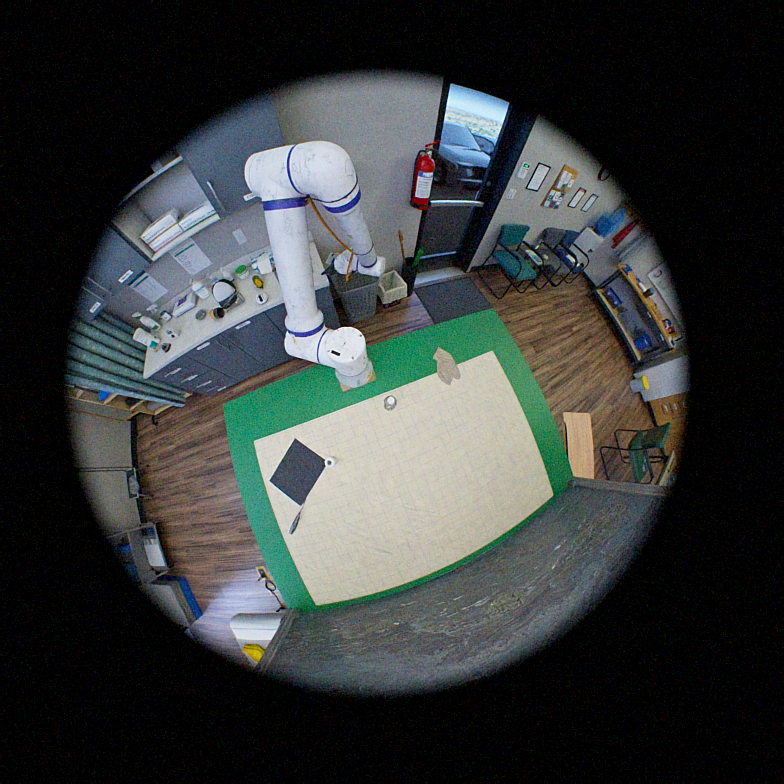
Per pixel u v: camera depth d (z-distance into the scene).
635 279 1.482
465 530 0.728
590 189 1.036
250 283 1.143
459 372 0.961
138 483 1.412
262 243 1.108
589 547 0.361
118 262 0.432
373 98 0.448
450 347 1.008
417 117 0.578
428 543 0.716
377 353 0.997
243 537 1.380
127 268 0.492
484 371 0.965
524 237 1.858
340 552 0.706
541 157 0.796
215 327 1.036
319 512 0.765
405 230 1.471
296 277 0.489
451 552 0.696
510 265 1.812
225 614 1.029
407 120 0.593
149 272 0.760
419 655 0.292
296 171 0.249
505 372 0.964
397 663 0.278
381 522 0.753
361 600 0.622
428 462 0.834
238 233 0.941
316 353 0.708
